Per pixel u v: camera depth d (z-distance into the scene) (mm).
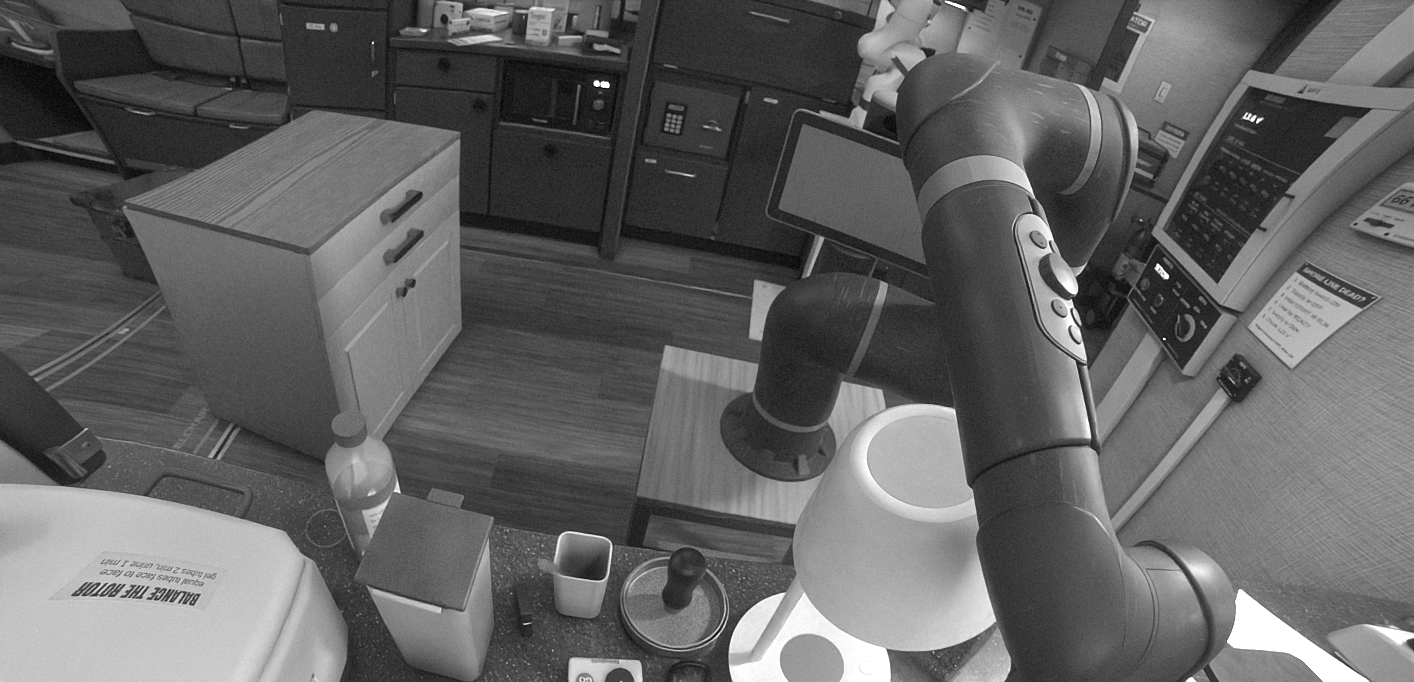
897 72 2079
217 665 346
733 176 2794
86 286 2006
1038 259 360
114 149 2529
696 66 2471
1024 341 335
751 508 995
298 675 414
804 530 502
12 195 2338
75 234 2224
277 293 1335
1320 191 1145
